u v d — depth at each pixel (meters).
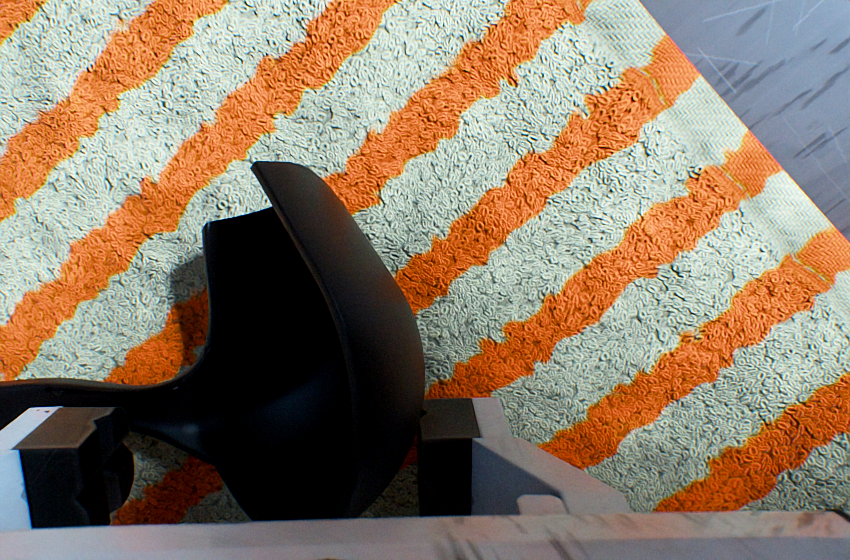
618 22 0.114
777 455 0.120
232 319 0.115
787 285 0.117
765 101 0.117
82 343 0.129
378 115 0.119
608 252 0.119
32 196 0.126
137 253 0.126
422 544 0.061
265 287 0.116
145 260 0.126
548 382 0.123
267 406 0.123
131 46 0.120
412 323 0.096
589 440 0.124
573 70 0.115
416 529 0.064
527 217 0.119
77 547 0.062
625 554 0.060
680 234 0.117
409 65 0.117
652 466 0.123
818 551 0.061
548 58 0.115
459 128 0.118
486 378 0.124
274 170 0.093
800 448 0.120
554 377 0.123
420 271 0.122
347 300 0.084
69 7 0.120
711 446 0.122
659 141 0.116
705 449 0.122
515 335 0.122
